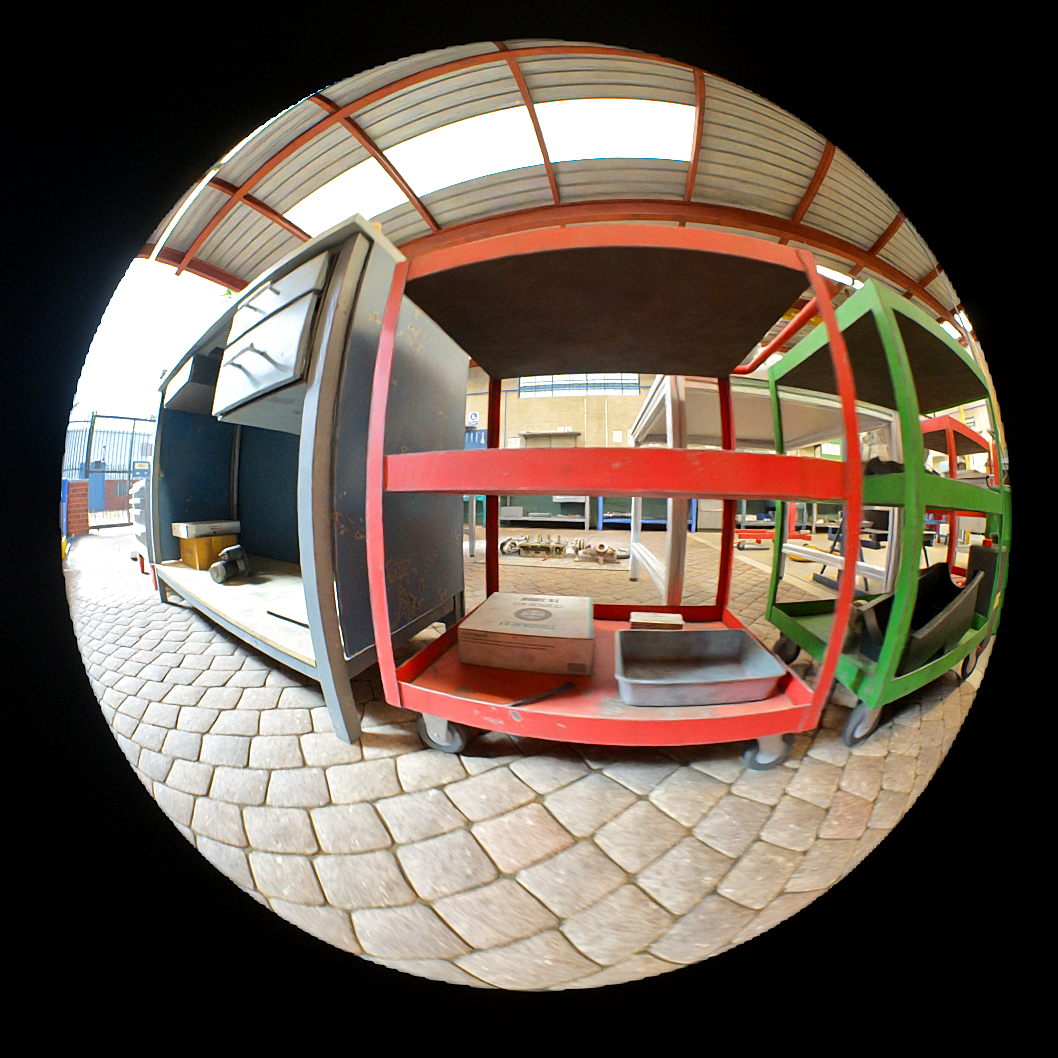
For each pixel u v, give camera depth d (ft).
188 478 3.063
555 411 17.976
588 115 3.524
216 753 0.871
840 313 1.130
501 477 1.212
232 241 4.816
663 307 1.514
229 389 1.494
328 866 0.558
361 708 1.827
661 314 1.593
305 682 1.976
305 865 0.502
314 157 3.311
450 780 1.307
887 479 1.009
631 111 3.180
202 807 0.425
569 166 5.558
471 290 1.438
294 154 2.763
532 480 1.187
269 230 5.352
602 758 1.513
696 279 1.198
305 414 1.352
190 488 3.115
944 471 8.478
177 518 2.877
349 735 1.430
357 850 0.714
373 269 1.465
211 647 1.971
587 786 1.293
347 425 1.528
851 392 0.861
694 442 5.447
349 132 2.912
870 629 1.331
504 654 1.869
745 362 2.831
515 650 1.856
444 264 1.233
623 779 1.322
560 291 1.461
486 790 1.260
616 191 6.530
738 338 1.687
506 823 1.042
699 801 1.056
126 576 2.627
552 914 0.531
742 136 2.780
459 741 1.480
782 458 0.976
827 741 1.129
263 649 1.589
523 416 18.387
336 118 1.857
